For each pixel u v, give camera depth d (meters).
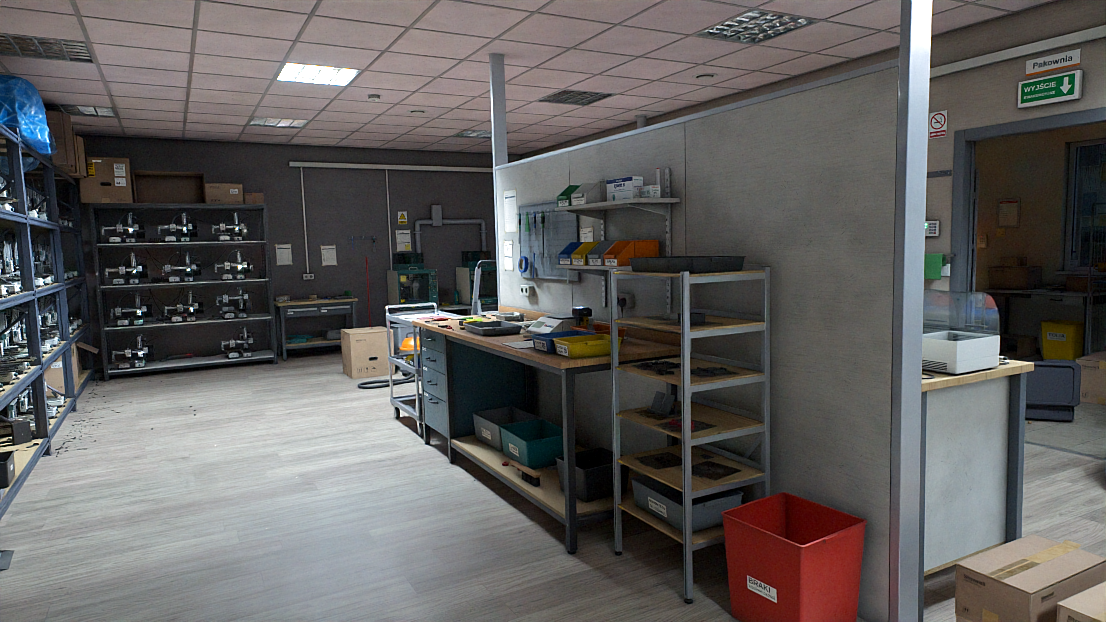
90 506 4.023
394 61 5.319
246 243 8.535
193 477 4.474
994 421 2.776
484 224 10.705
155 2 3.975
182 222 8.397
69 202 8.274
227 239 8.473
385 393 6.851
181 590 2.991
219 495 4.129
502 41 4.866
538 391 4.864
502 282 5.271
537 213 4.611
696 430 2.800
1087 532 3.334
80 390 6.848
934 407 2.586
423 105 7.000
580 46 5.042
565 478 3.196
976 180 5.462
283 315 8.955
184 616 2.779
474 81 6.017
